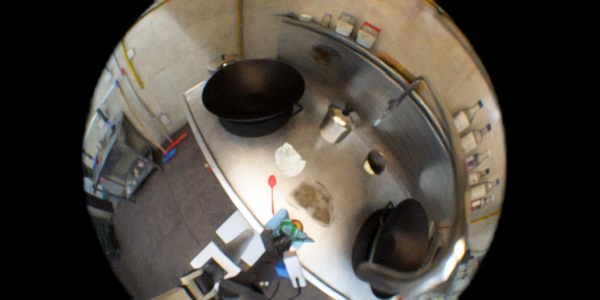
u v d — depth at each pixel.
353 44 0.355
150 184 0.945
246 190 0.451
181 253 0.796
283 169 0.497
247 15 0.633
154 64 0.433
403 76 0.322
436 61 0.175
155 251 0.664
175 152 1.114
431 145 0.388
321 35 0.451
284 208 0.440
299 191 0.483
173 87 0.820
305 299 0.857
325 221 0.457
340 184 0.522
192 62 0.787
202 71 0.972
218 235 0.988
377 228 0.404
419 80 0.234
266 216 0.431
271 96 0.585
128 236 0.503
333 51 0.503
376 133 0.646
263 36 0.768
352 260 0.403
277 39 0.717
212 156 0.442
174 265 0.698
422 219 0.385
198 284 0.177
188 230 0.923
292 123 0.590
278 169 0.501
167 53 0.472
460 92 0.146
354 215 0.483
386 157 0.677
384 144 0.641
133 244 0.506
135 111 0.540
